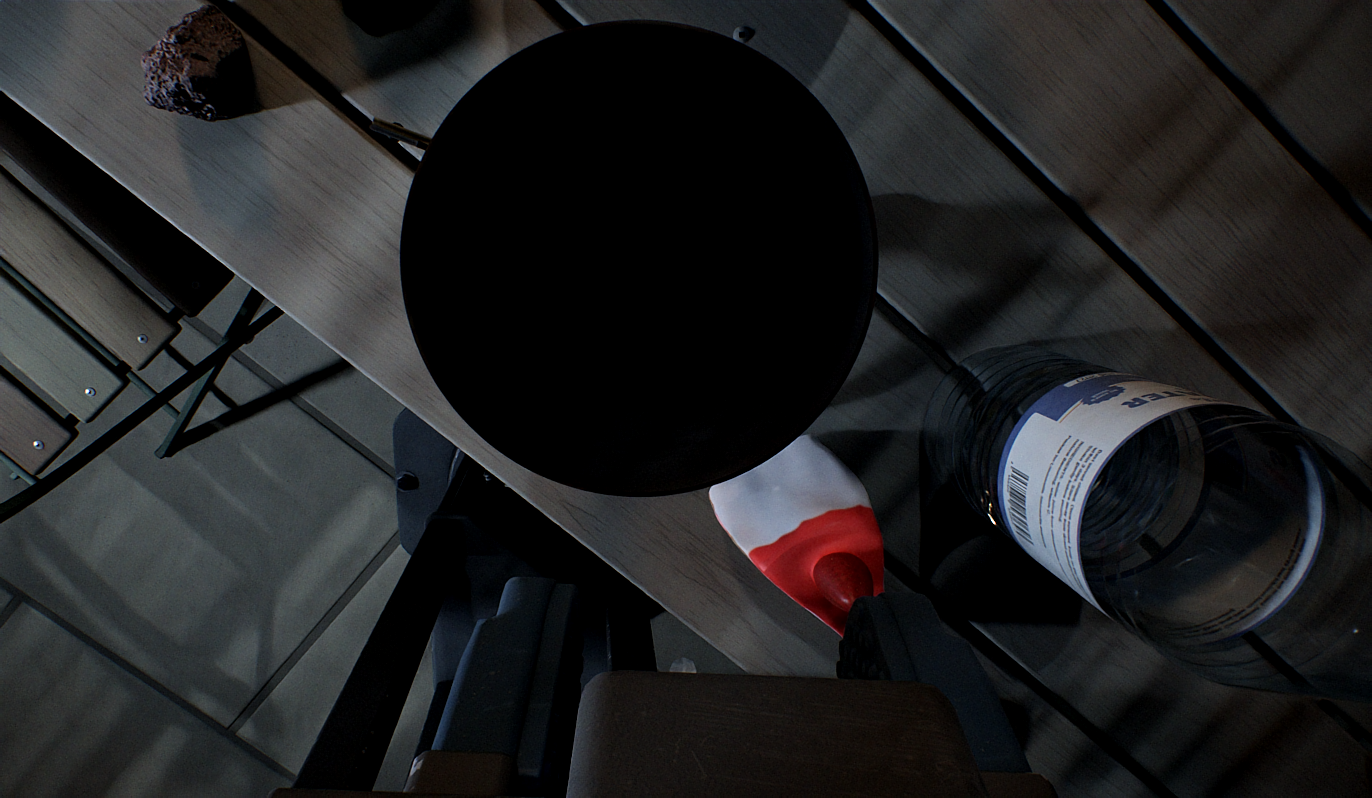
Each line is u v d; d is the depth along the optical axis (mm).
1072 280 515
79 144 461
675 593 530
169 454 1223
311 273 482
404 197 479
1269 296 526
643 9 471
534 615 142
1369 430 546
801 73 483
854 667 157
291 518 1252
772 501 484
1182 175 509
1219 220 516
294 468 1240
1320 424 543
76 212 737
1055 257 512
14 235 736
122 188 737
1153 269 518
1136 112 501
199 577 1256
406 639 575
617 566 524
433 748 117
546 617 143
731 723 80
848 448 523
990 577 544
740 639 538
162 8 453
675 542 524
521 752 117
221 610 1267
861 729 80
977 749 120
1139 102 500
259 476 1238
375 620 1289
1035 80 494
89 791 1300
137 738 1291
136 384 1130
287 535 1256
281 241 478
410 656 569
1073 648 557
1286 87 505
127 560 1244
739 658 540
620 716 80
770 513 480
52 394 761
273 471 1238
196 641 1272
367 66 466
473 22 466
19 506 751
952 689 130
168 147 465
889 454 525
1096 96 498
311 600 1275
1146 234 514
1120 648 559
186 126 464
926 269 508
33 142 725
